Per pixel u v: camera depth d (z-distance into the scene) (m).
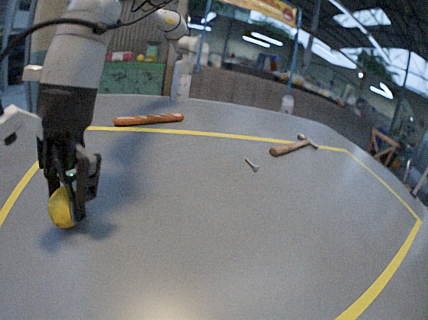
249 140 0.575
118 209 0.241
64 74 0.109
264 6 1.361
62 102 0.118
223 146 0.498
